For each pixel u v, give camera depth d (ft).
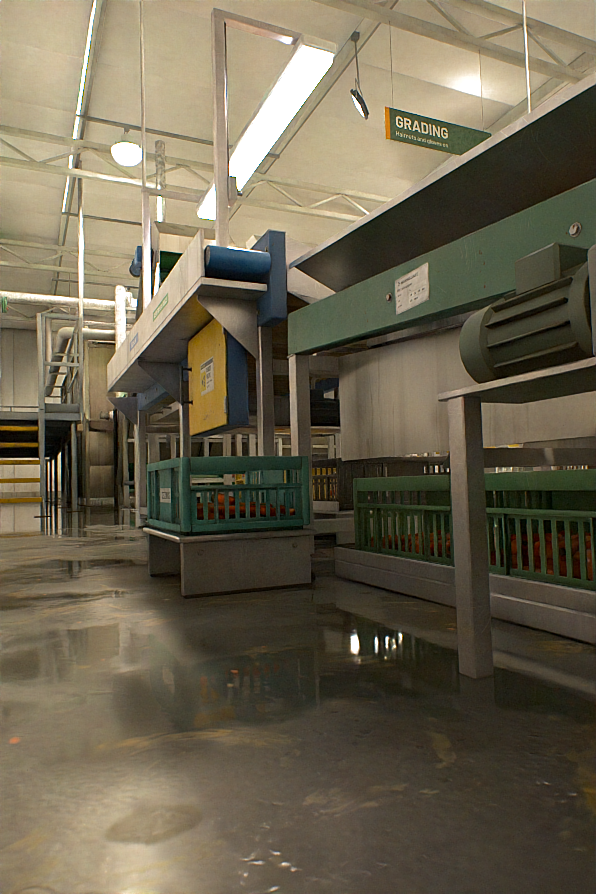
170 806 1.505
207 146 31.019
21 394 64.321
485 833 1.351
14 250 43.647
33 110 27.677
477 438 2.470
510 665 2.555
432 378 4.018
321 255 4.765
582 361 1.926
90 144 29.191
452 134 20.541
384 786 1.573
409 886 1.182
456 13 22.645
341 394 5.158
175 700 2.253
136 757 1.785
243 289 5.677
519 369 2.340
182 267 6.115
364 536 4.975
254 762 1.730
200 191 31.245
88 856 1.309
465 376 3.720
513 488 3.431
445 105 28.194
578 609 2.864
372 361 4.702
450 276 3.240
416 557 4.325
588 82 2.438
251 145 9.724
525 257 2.290
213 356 6.553
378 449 4.628
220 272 5.637
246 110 28.135
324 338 4.585
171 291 6.564
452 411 2.507
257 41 23.778
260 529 4.573
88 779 1.658
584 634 2.834
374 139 30.826
